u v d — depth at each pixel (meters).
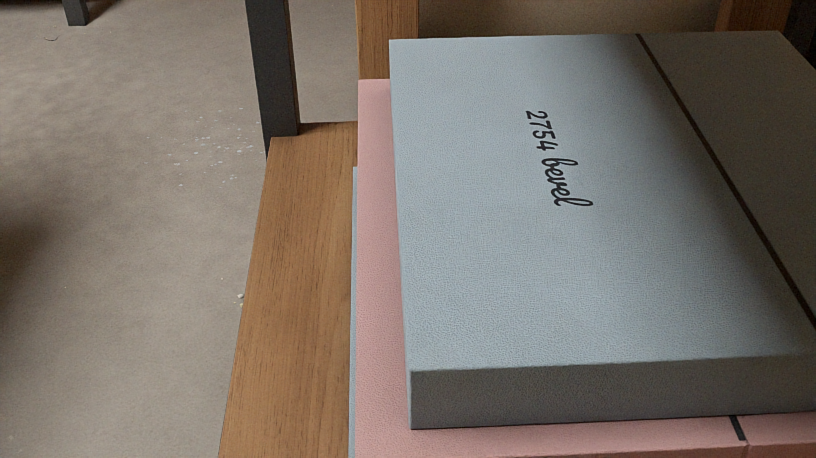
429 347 0.439
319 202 0.926
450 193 0.551
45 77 1.645
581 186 0.556
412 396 0.440
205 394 0.988
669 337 0.443
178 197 1.311
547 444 0.449
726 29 1.172
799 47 1.010
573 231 0.517
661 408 0.455
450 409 0.448
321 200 0.929
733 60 0.702
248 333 0.764
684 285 0.476
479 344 0.441
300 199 0.931
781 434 0.452
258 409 0.693
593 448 0.447
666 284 0.477
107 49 1.742
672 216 0.528
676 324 0.451
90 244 1.219
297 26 1.820
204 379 1.007
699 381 0.442
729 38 0.736
